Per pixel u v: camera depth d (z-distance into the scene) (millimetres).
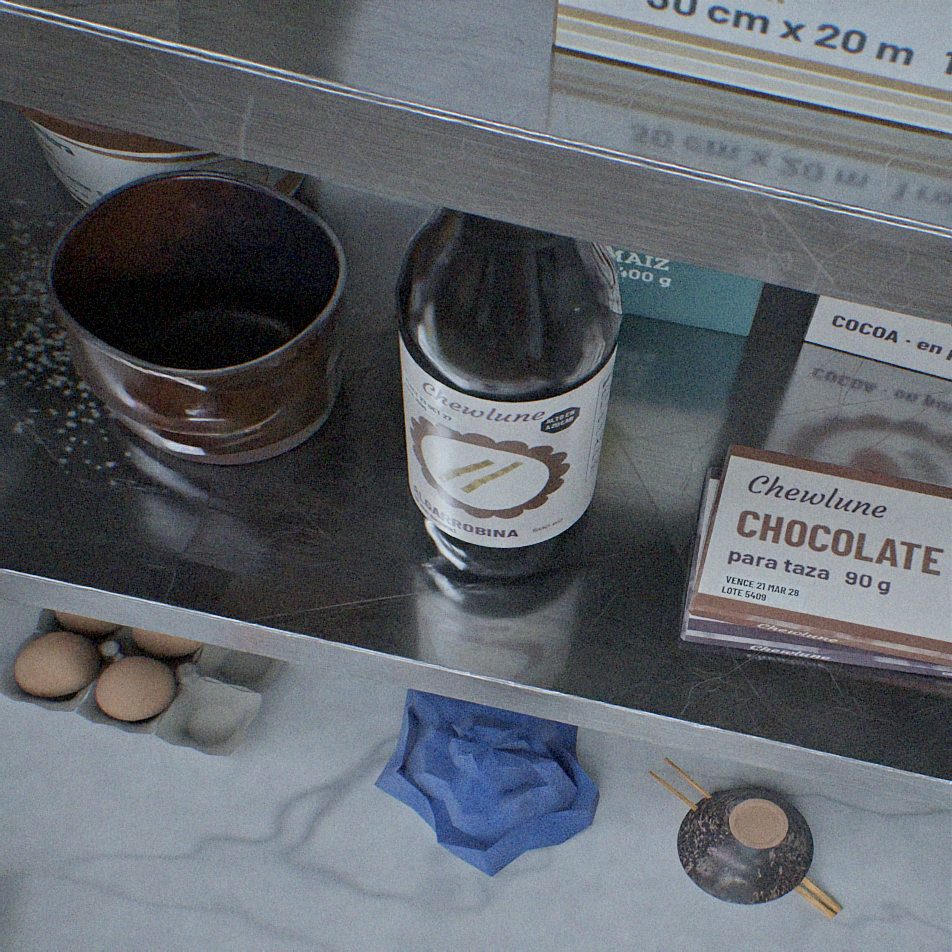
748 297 631
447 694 596
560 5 304
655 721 578
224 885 979
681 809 1037
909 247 313
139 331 607
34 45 311
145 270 590
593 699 573
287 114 314
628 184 312
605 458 621
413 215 664
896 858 1040
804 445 635
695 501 617
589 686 575
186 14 307
